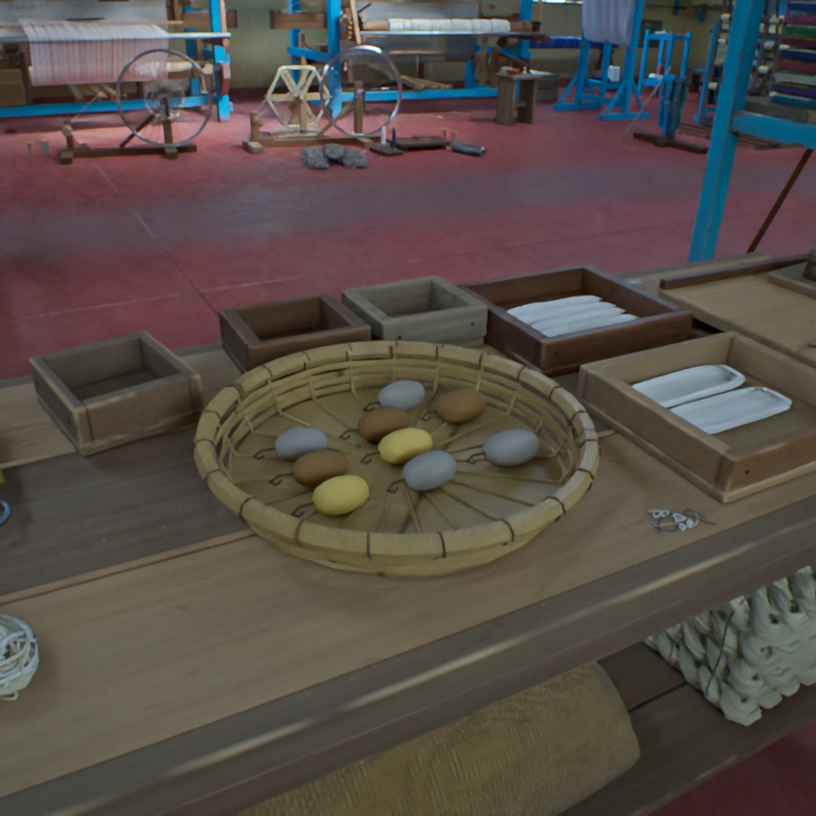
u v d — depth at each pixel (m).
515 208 4.330
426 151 5.761
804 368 0.792
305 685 0.476
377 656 0.498
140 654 0.494
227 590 0.549
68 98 7.502
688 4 10.405
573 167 5.386
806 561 0.747
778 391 0.819
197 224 3.906
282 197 4.428
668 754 1.017
